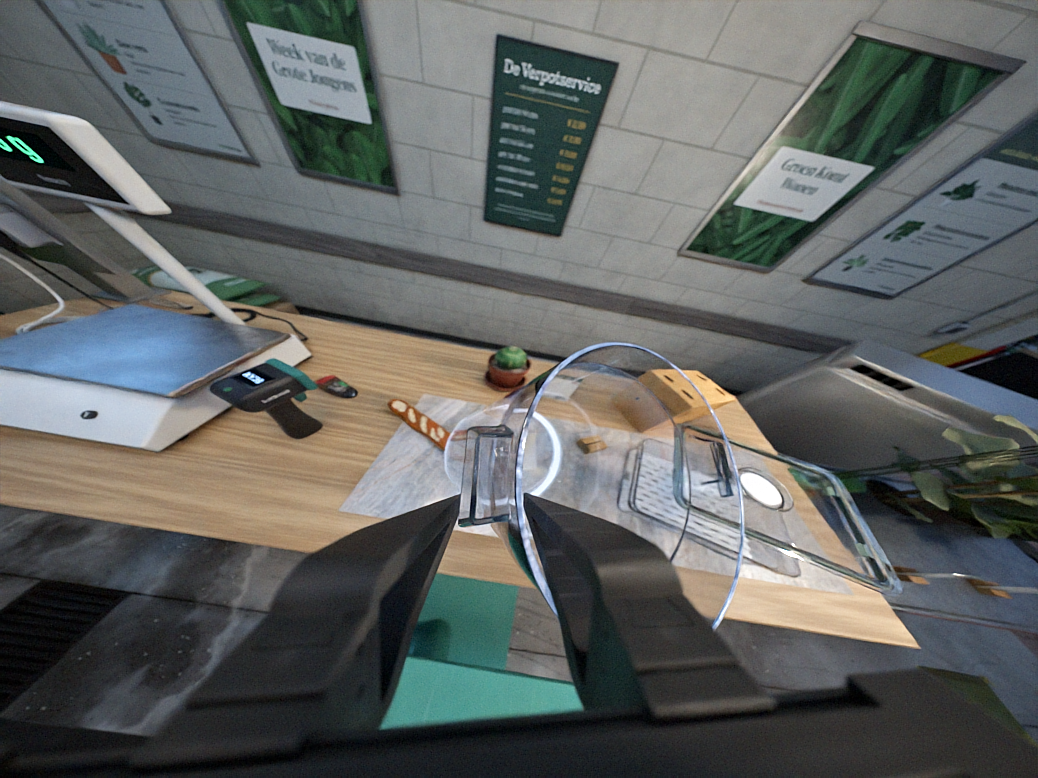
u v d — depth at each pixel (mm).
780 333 1589
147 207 307
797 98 813
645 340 1827
